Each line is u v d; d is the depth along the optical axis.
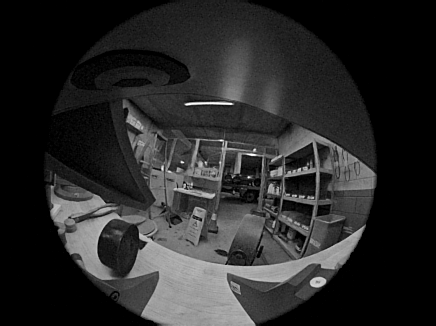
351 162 0.333
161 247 0.149
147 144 1.458
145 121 2.658
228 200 6.077
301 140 1.492
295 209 1.388
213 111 2.334
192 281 0.079
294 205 1.472
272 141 7.308
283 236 1.155
